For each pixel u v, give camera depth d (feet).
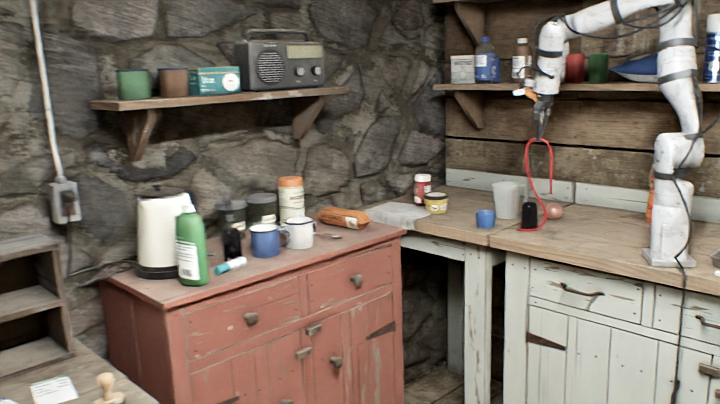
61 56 5.372
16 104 5.248
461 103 8.324
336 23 7.496
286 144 7.247
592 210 7.451
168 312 4.876
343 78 7.788
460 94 8.234
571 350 6.293
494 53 7.846
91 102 5.487
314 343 6.043
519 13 8.014
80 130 5.569
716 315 5.236
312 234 6.145
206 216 6.589
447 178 9.242
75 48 5.457
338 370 6.333
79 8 5.429
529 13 7.914
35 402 4.421
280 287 5.641
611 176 7.543
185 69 5.684
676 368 5.302
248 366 5.508
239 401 5.490
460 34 8.720
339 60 7.624
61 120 5.444
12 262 5.152
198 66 6.299
